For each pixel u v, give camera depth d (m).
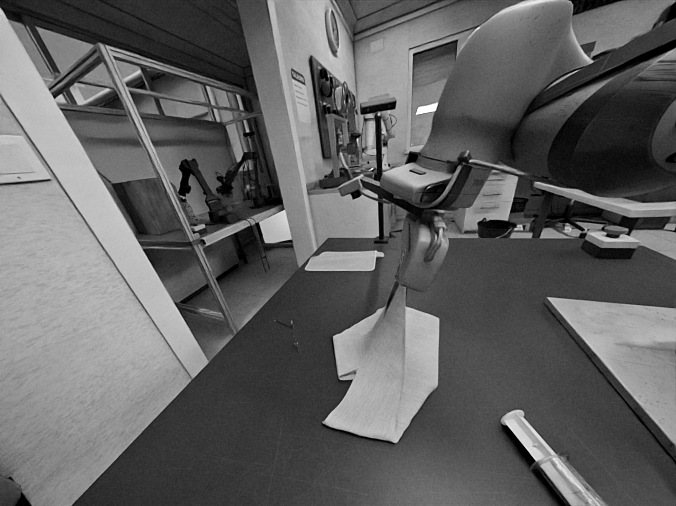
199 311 1.452
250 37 1.158
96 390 0.520
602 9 1.859
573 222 2.088
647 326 0.358
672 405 0.259
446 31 2.254
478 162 0.209
